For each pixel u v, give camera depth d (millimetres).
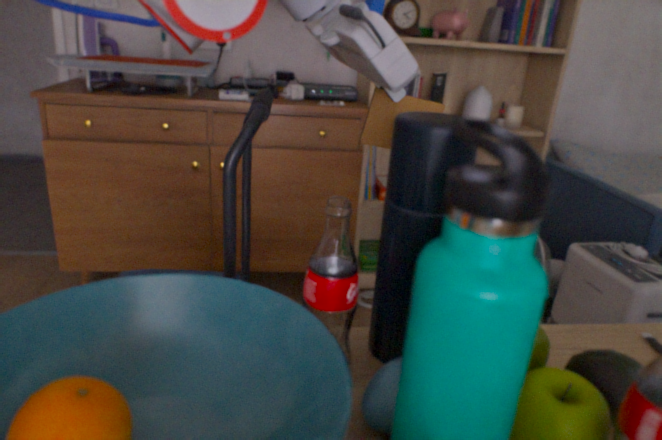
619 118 2299
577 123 2281
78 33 1781
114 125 1628
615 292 1326
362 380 471
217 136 1685
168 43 1850
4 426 358
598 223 1731
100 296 451
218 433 388
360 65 539
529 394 376
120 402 334
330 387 366
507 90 2152
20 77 3294
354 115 1719
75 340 430
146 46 1927
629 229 1588
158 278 474
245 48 1976
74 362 422
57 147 1612
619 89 2246
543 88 1996
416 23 1831
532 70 2080
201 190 1728
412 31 1838
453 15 1798
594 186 1764
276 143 1720
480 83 2125
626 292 1289
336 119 1716
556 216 1973
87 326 440
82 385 329
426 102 615
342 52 575
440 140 383
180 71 1578
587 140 2319
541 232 2075
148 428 388
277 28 1964
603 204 1711
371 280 2130
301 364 411
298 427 368
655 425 304
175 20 351
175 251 1799
